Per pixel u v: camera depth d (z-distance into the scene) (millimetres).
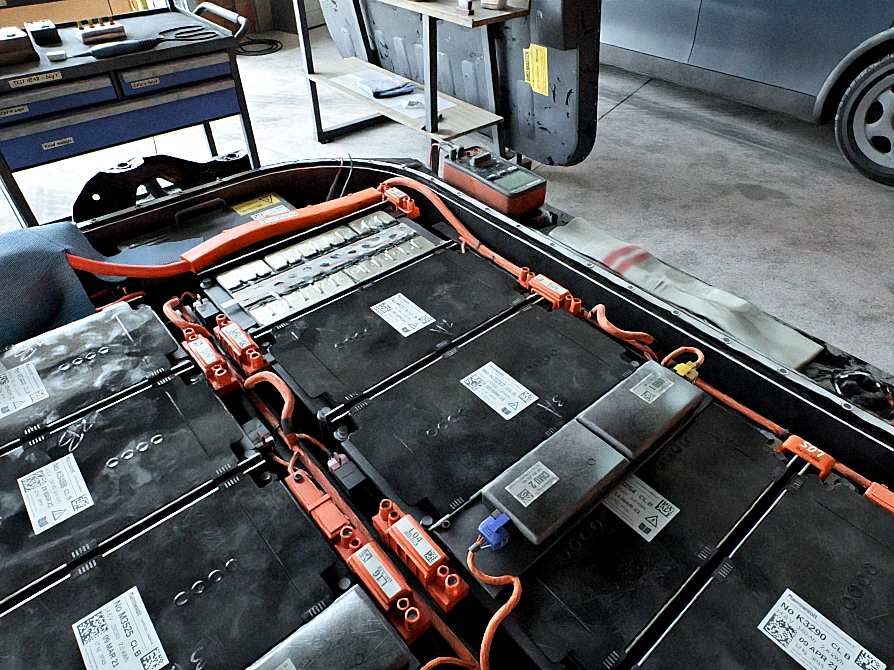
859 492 615
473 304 779
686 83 3459
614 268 867
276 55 4614
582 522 535
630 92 3969
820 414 637
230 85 1951
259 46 4805
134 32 1943
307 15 5102
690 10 3234
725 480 569
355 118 3612
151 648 452
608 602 479
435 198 997
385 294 796
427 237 935
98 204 978
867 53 2900
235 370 728
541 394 655
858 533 526
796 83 3017
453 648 484
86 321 752
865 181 2969
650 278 843
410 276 828
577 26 2117
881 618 470
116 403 645
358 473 606
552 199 2824
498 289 805
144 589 487
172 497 554
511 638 477
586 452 559
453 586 480
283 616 471
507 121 2739
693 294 830
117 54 1742
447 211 986
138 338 727
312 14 5142
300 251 892
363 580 491
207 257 868
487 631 458
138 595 483
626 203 2794
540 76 2404
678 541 520
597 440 570
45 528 530
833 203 2795
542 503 517
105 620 468
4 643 455
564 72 2292
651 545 517
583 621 468
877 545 517
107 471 577
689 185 2935
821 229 2613
